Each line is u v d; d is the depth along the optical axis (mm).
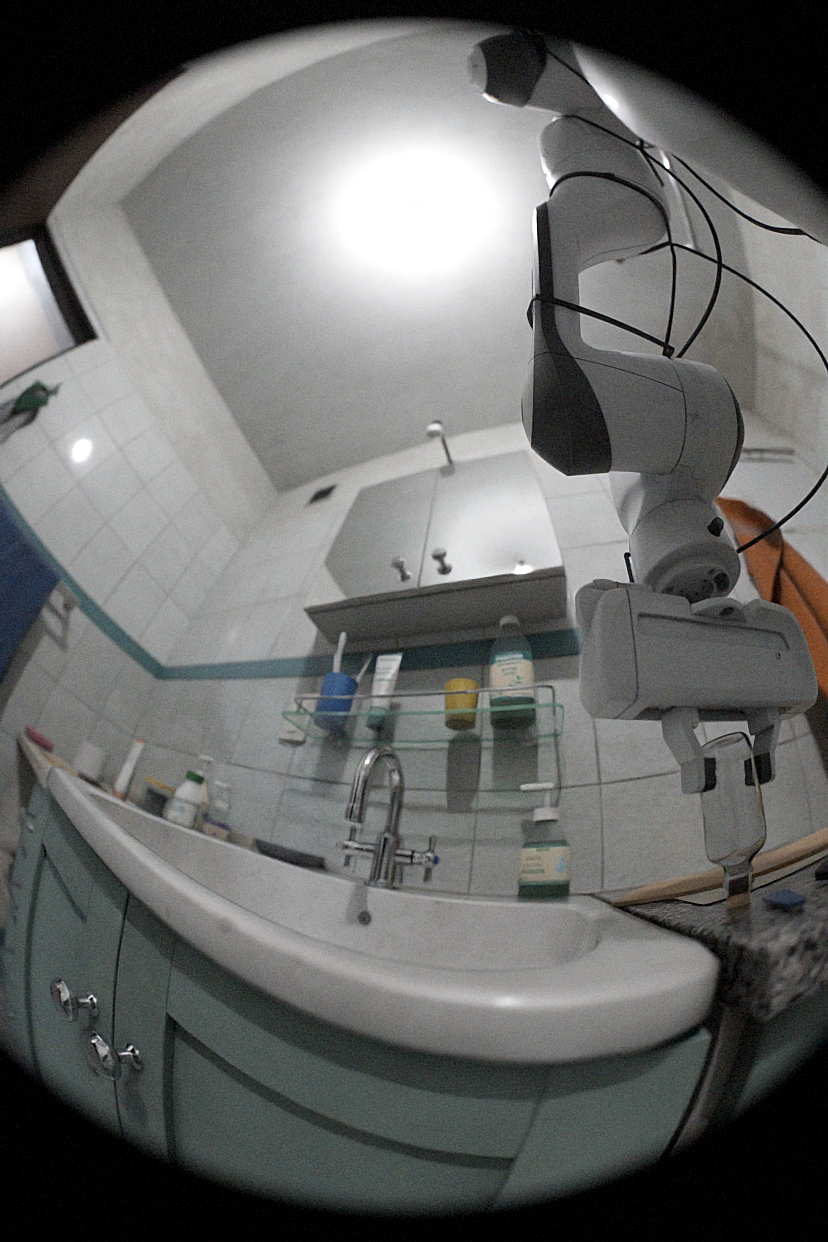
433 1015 54
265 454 1752
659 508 204
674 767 409
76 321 579
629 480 242
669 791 390
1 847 313
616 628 169
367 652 812
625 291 828
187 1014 60
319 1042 55
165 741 860
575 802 447
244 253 854
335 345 1263
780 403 743
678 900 150
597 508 863
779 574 412
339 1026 55
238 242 799
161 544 1174
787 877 77
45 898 115
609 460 196
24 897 106
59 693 700
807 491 601
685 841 328
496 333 1144
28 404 470
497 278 942
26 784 490
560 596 637
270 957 75
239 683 907
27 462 563
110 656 918
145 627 1081
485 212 699
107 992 58
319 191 636
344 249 887
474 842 464
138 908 104
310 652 883
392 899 344
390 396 1450
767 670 136
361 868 485
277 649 942
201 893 103
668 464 183
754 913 56
